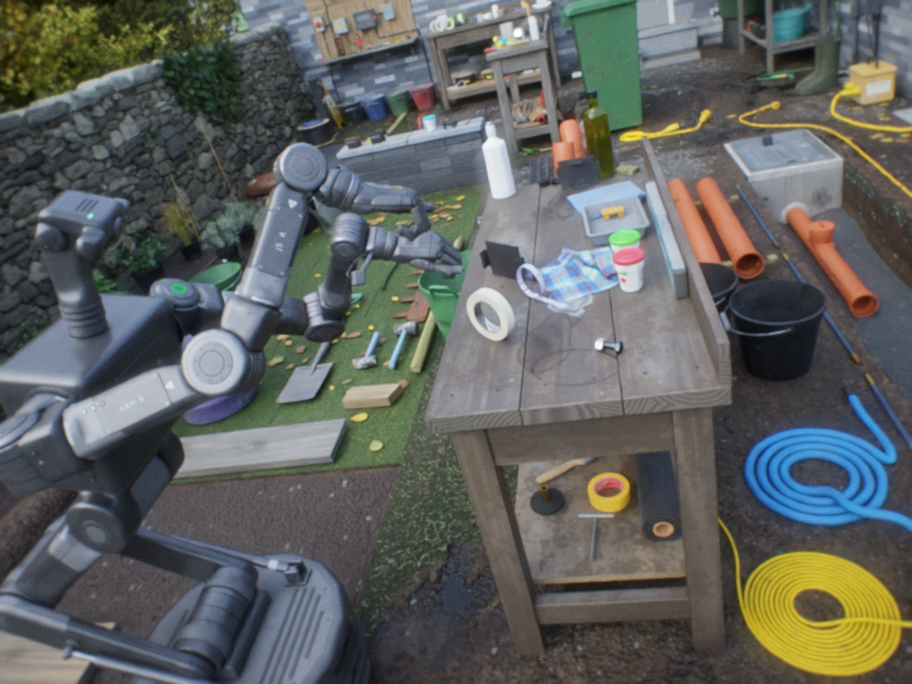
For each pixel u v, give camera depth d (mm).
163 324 1218
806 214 4050
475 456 1355
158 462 1335
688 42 7623
